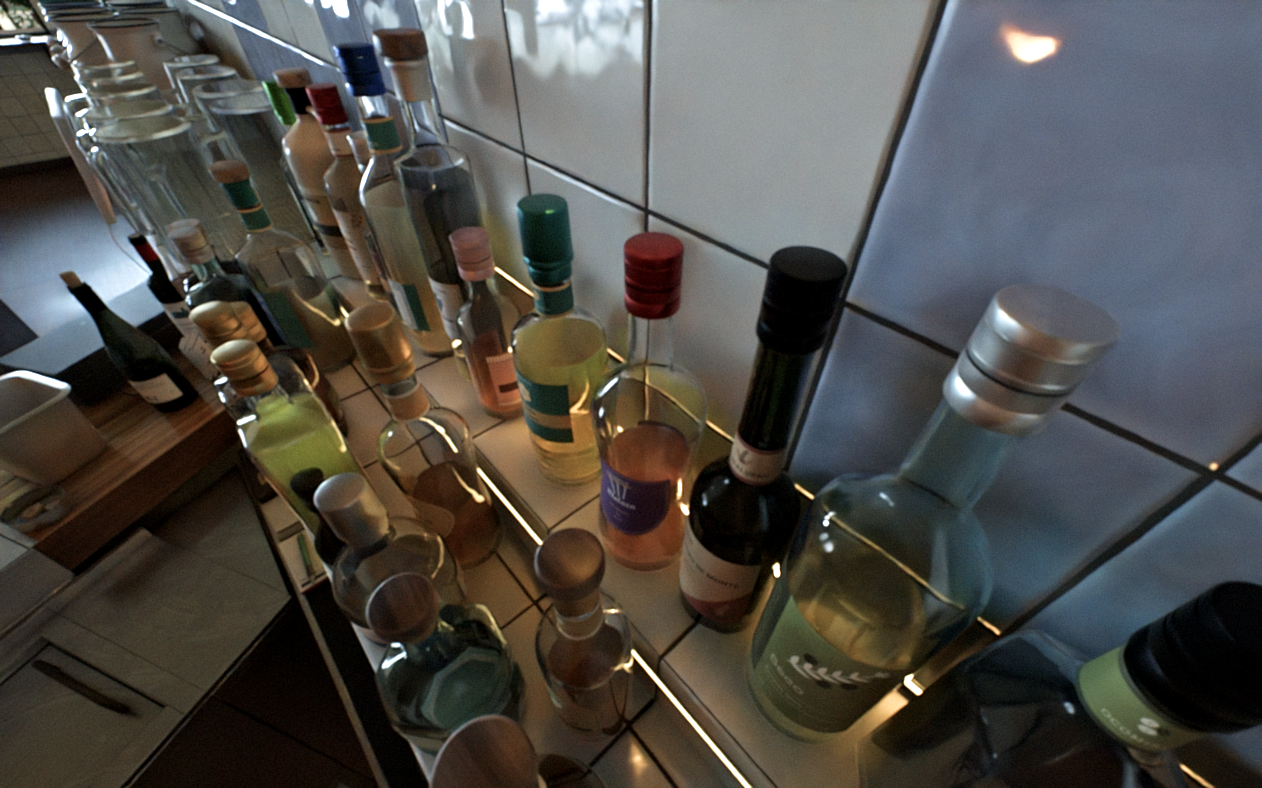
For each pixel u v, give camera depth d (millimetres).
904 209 213
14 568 836
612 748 430
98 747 764
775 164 248
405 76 397
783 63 223
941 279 215
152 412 1094
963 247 203
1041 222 181
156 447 1022
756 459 276
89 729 781
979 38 170
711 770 419
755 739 342
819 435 312
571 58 320
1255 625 141
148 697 825
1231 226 148
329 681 1080
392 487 624
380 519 381
